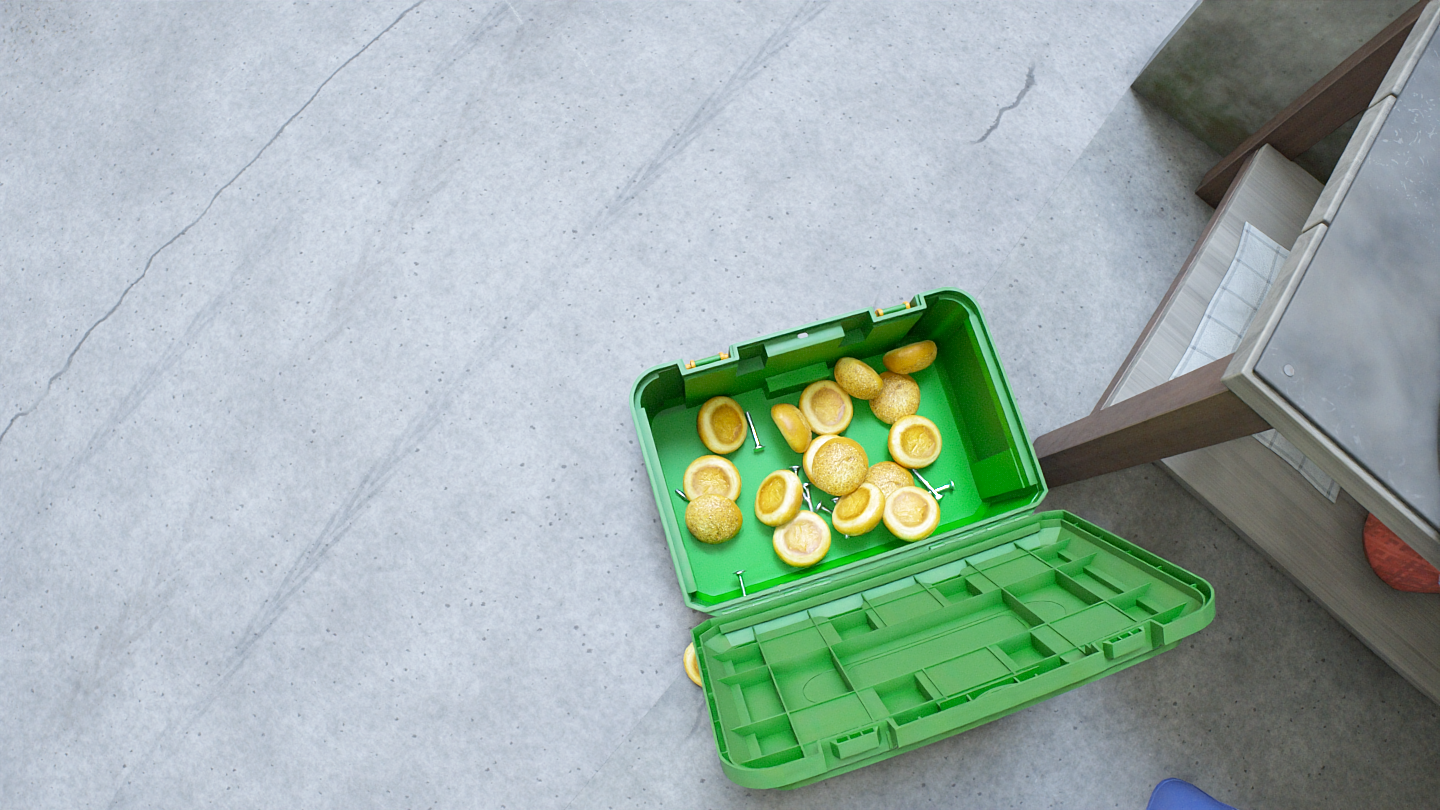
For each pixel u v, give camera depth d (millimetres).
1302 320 523
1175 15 1228
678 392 1026
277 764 963
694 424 1055
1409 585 793
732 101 1177
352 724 977
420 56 1200
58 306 1109
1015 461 894
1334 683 979
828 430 1018
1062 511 837
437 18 1217
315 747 969
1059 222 1133
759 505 1002
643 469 1052
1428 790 944
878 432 1052
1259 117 1053
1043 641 638
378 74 1194
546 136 1164
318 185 1149
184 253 1127
